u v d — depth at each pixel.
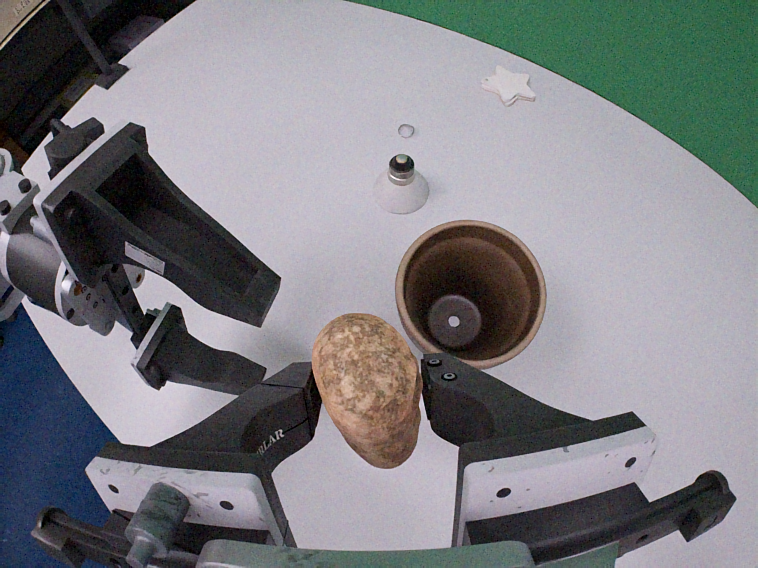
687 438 0.291
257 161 0.427
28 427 0.988
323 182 0.411
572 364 0.330
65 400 1.033
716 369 0.314
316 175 0.415
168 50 0.542
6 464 0.919
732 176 0.392
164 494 0.056
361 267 0.373
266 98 0.468
